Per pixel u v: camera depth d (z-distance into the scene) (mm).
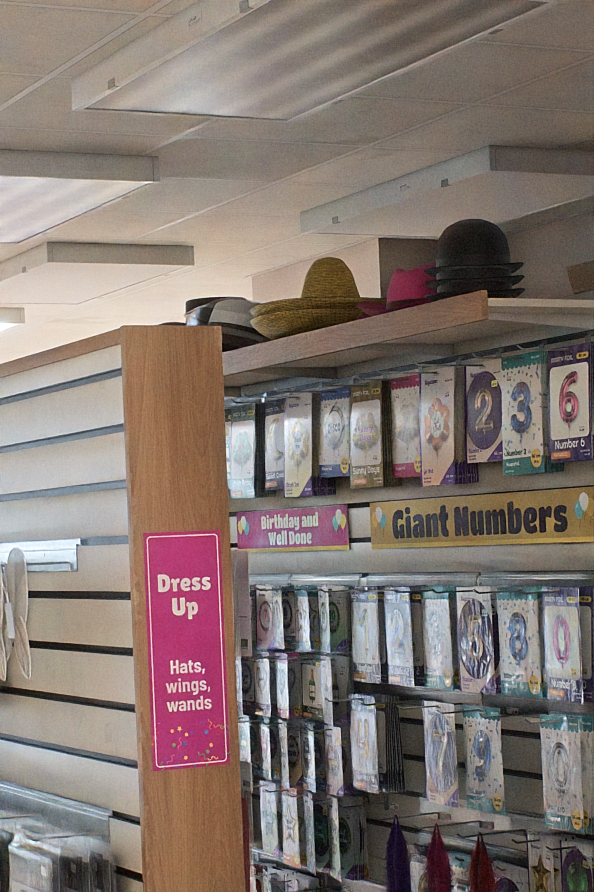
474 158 6112
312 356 5195
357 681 5809
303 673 6037
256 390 6405
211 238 7671
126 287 8401
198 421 3664
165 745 3598
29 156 5813
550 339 4962
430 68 5013
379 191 6634
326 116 5534
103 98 4852
